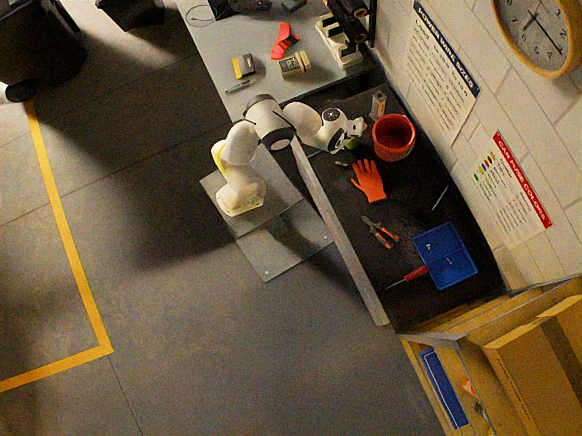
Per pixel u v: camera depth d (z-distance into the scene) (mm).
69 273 3426
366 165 2354
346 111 2441
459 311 2568
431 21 1648
